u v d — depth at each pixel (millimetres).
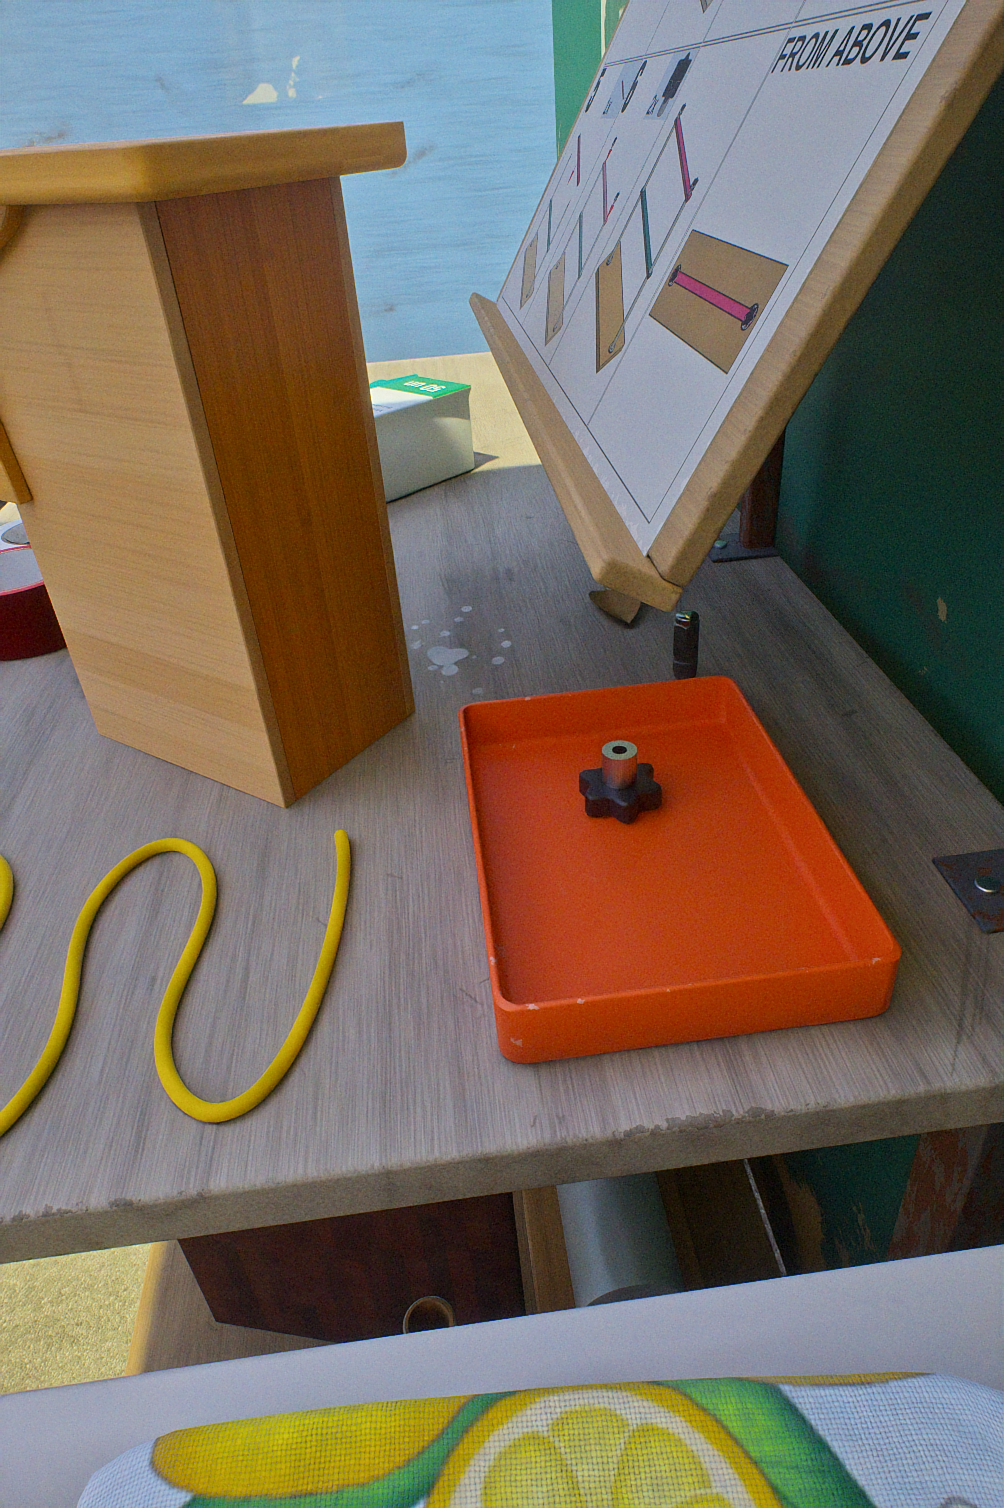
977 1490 191
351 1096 328
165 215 334
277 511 412
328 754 483
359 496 452
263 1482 199
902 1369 248
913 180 208
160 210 332
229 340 369
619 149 445
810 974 323
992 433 464
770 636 582
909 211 211
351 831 450
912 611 563
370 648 488
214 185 316
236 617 410
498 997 321
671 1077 326
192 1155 313
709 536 248
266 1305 780
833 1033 337
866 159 222
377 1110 323
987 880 388
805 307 227
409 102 1515
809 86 266
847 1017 337
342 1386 253
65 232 350
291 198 376
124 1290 1045
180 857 442
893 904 388
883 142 217
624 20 531
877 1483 192
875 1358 251
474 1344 260
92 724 547
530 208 1614
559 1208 861
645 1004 322
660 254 339
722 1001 325
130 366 367
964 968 358
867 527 608
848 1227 790
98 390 385
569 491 295
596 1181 769
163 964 386
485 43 1485
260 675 429
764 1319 260
